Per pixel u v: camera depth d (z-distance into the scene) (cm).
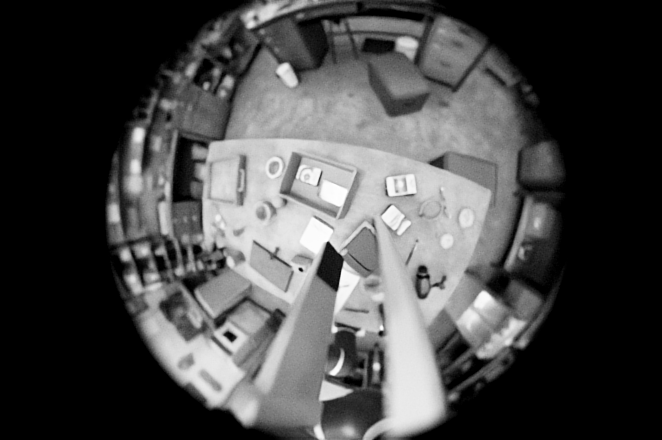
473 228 40.8
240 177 59.9
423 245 47.1
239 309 163.5
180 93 67.2
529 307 36.0
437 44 45.0
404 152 112.9
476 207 39.5
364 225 42.6
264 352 139.7
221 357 98.9
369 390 15.1
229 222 70.1
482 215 39.0
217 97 121.7
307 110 127.4
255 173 60.2
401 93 77.5
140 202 76.8
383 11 47.3
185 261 153.6
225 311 144.2
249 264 67.7
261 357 129.3
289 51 83.3
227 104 137.8
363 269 42.2
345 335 60.0
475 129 87.9
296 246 59.8
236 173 57.0
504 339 33.7
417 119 104.0
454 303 95.9
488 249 100.5
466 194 40.1
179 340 79.2
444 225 44.1
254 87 138.8
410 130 107.8
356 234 41.5
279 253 62.9
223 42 65.9
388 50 87.0
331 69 112.7
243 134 152.1
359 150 48.0
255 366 111.1
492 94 69.0
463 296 89.6
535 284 48.7
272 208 58.1
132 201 61.6
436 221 44.7
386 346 36.9
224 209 70.1
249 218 64.9
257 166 59.4
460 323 80.2
